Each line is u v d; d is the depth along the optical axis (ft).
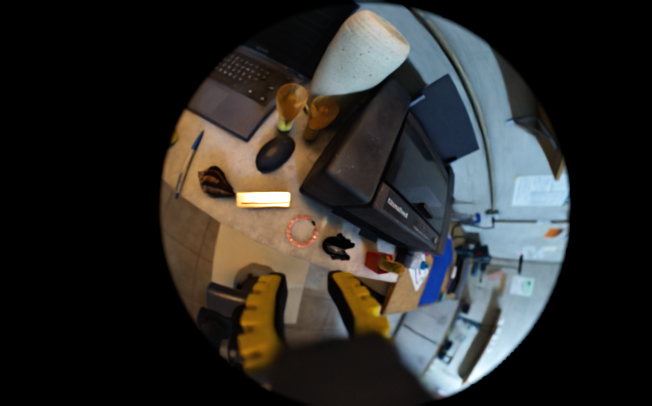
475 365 2.211
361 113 0.519
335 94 0.625
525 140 0.773
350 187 0.462
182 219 1.209
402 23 0.446
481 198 2.152
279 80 0.626
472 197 2.281
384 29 0.246
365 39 0.290
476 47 0.373
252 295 0.166
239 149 0.582
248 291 0.712
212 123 0.421
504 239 3.021
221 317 0.401
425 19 0.329
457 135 0.945
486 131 1.028
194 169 0.388
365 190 0.495
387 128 0.584
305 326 2.856
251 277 0.897
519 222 1.909
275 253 1.211
